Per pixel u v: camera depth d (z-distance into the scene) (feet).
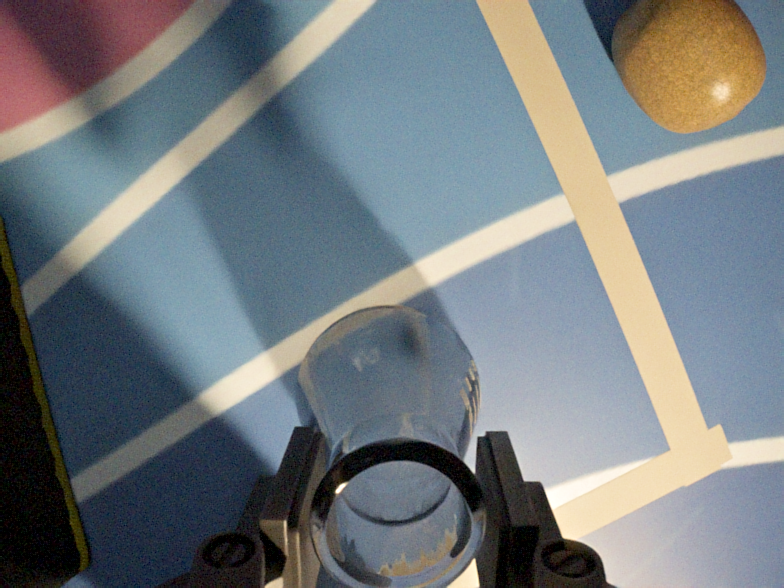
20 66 0.659
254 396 0.715
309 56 0.666
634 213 0.696
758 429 0.735
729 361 0.722
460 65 0.671
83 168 0.676
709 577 0.761
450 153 0.683
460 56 0.670
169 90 0.667
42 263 0.689
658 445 0.734
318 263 0.696
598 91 0.677
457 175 0.687
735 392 0.728
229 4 0.657
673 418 0.729
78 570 0.730
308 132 0.677
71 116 0.668
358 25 0.663
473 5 0.662
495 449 0.428
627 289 0.707
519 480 0.388
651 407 0.727
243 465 0.726
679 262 0.705
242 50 0.664
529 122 0.681
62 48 0.658
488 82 0.674
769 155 0.691
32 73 0.661
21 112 0.666
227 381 0.712
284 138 0.677
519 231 0.696
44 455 0.715
